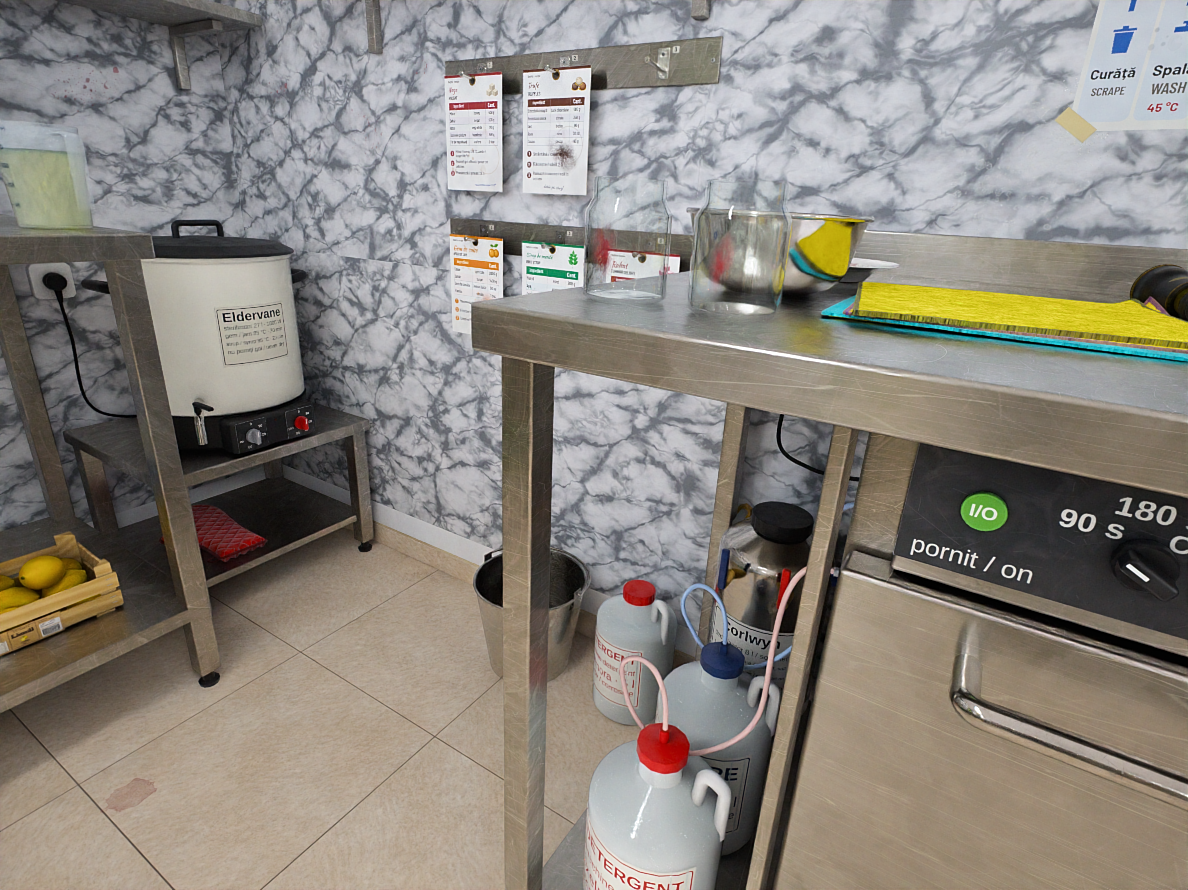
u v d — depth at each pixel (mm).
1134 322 503
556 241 1254
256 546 1587
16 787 1076
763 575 930
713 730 821
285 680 1339
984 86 841
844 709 481
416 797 1094
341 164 1531
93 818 1030
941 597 423
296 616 1540
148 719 1225
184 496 1176
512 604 626
